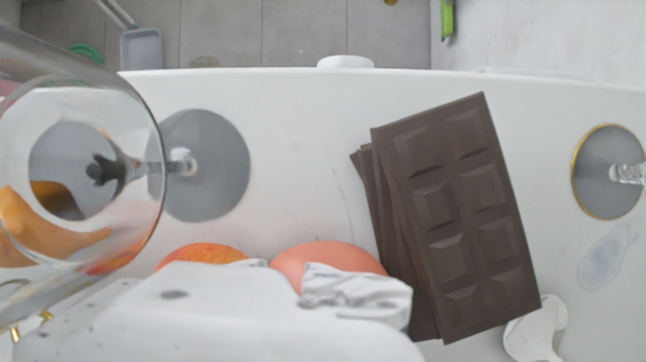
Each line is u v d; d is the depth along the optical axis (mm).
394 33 1185
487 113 177
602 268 234
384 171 204
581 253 233
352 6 1179
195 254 184
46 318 230
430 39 1185
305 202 233
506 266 184
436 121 178
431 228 181
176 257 183
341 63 272
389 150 181
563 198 230
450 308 186
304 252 197
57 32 1197
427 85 225
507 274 183
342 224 234
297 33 1190
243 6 1184
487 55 758
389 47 1190
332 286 61
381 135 180
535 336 236
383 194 205
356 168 222
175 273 62
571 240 232
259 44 1195
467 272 182
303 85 226
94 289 240
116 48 1201
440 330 191
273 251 236
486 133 178
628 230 231
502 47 686
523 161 228
